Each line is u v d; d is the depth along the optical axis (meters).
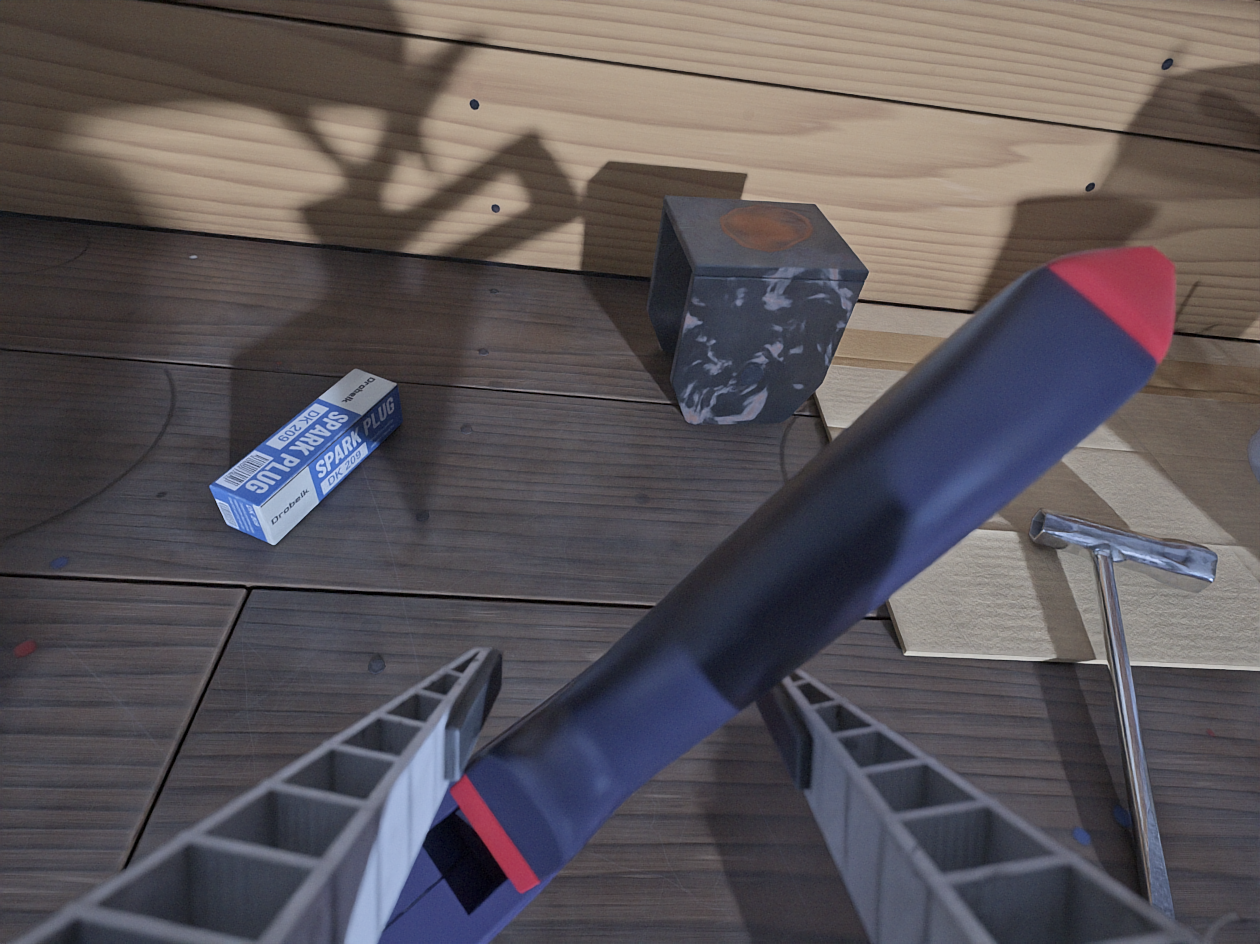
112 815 0.212
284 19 0.375
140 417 0.334
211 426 0.336
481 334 0.420
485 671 0.109
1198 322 0.533
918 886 0.057
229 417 0.342
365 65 0.391
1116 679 0.283
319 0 0.368
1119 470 0.397
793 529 0.078
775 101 0.410
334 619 0.270
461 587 0.288
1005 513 0.358
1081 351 0.071
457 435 0.353
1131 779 0.255
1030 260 0.491
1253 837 0.254
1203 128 0.427
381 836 0.065
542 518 0.321
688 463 0.360
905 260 0.488
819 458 0.082
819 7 0.376
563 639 0.276
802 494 0.080
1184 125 0.426
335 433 0.306
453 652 0.266
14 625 0.251
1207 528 0.370
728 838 0.230
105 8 0.368
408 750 0.077
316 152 0.425
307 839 0.066
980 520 0.075
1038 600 0.318
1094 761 0.268
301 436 0.302
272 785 0.068
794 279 0.324
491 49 0.387
